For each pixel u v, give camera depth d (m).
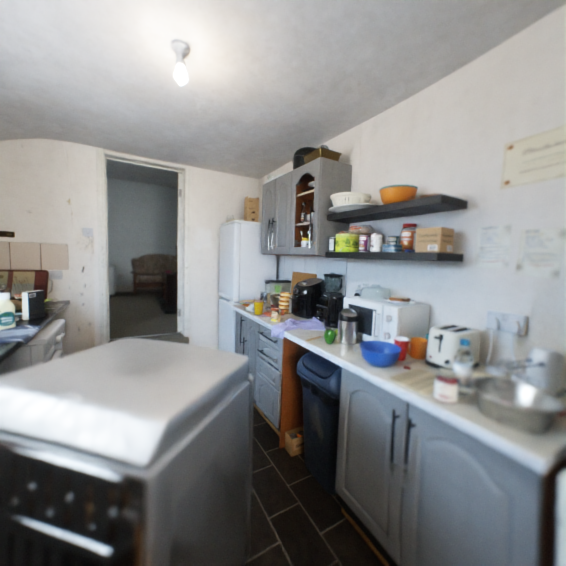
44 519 0.786
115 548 0.722
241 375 1.145
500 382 1.021
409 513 1.117
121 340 1.389
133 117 2.139
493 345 1.362
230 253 3.028
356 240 1.901
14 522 0.820
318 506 1.592
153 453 0.688
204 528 0.911
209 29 1.299
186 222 3.309
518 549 0.820
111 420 0.758
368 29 1.268
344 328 1.668
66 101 1.972
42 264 2.681
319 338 1.778
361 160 2.117
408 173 1.765
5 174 2.523
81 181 2.784
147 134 2.443
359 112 1.951
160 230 7.371
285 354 2.014
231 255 3.000
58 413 0.802
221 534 1.026
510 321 1.255
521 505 0.808
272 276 3.176
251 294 3.062
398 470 1.158
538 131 1.218
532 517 0.789
